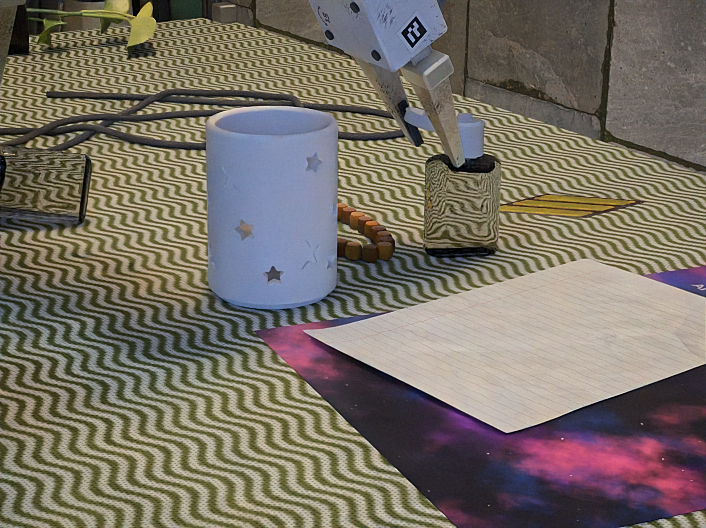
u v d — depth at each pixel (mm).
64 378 779
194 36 1576
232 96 1338
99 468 688
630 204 1057
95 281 909
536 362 801
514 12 1273
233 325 847
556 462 696
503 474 685
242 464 693
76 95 1323
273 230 852
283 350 814
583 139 1218
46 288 897
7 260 942
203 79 1397
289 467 691
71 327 842
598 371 791
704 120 1119
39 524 641
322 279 874
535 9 1251
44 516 647
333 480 680
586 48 1209
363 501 662
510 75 1290
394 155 1169
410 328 842
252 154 839
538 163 1153
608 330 843
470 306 874
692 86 1123
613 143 1202
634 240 989
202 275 920
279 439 717
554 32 1237
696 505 660
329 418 738
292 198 848
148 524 642
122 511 652
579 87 1223
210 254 883
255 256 857
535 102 1270
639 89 1169
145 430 724
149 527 639
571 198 1066
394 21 849
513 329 843
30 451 703
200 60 1471
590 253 965
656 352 815
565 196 1071
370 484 676
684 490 673
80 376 781
